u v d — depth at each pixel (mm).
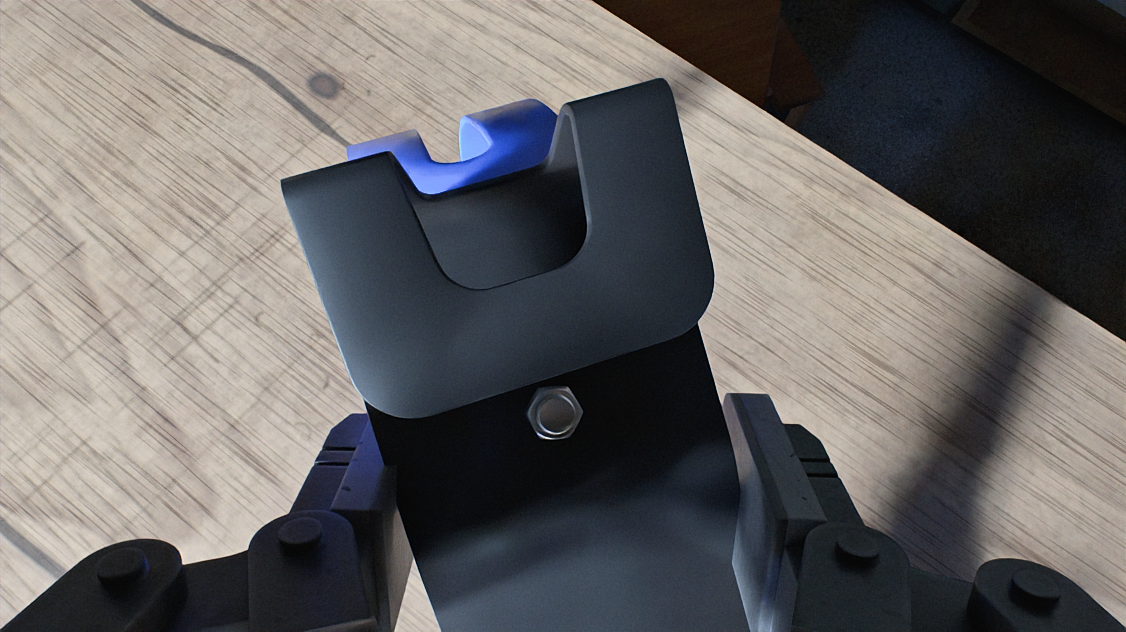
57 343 217
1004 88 1336
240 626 93
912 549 210
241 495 206
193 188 234
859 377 225
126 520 203
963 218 1251
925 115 1310
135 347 217
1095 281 1227
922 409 223
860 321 231
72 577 91
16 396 212
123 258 226
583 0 263
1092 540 214
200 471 208
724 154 247
